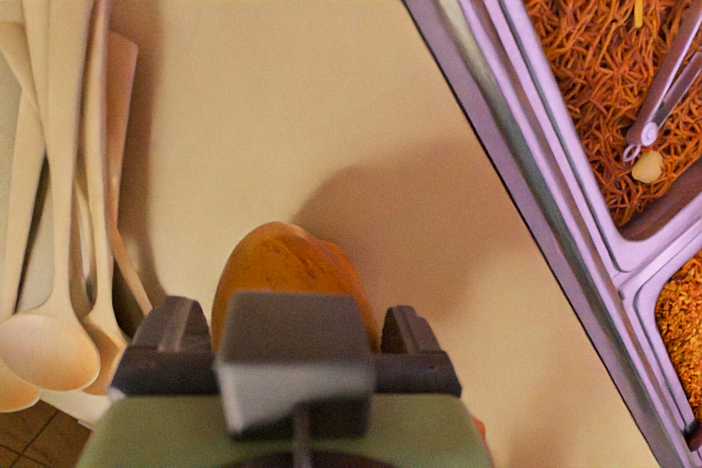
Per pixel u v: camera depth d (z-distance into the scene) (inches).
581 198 14.15
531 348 12.96
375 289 10.74
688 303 17.64
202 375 4.47
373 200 9.69
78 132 7.52
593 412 15.09
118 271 9.05
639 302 16.88
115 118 7.51
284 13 7.72
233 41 7.72
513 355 12.91
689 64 13.97
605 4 12.51
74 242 7.92
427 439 4.16
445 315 11.63
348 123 8.82
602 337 13.43
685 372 19.62
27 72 6.63
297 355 3.41
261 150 8.65
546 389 13.96
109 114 7.47
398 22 8.21
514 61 11.67
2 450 39.87
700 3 12.75
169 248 9.09
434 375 5.07
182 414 3.95
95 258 8.65
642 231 16.05
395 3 8.06
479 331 12.17
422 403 4.58
